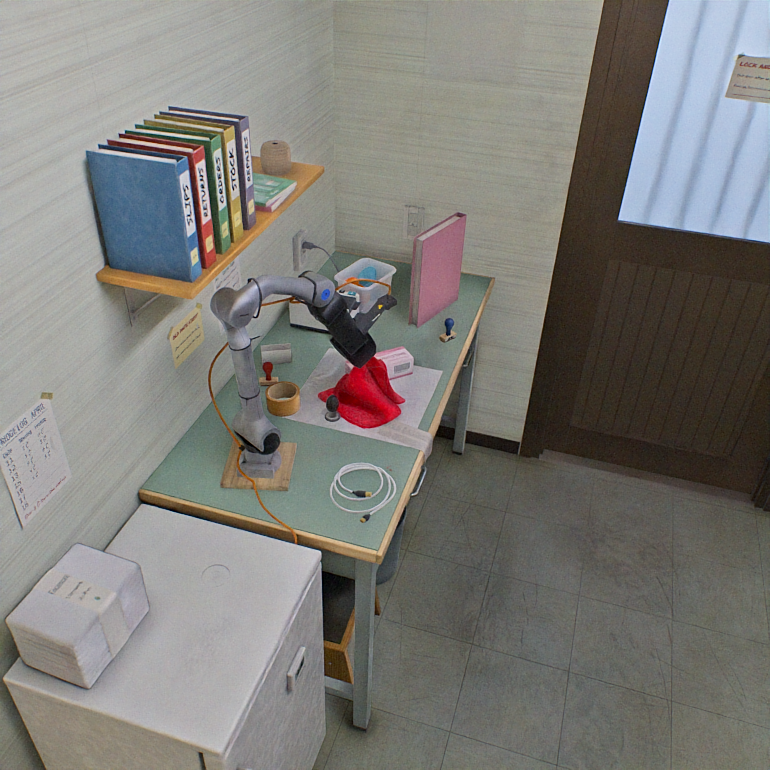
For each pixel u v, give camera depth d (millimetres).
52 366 1409
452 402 3081
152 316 1708
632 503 2919
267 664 1439
